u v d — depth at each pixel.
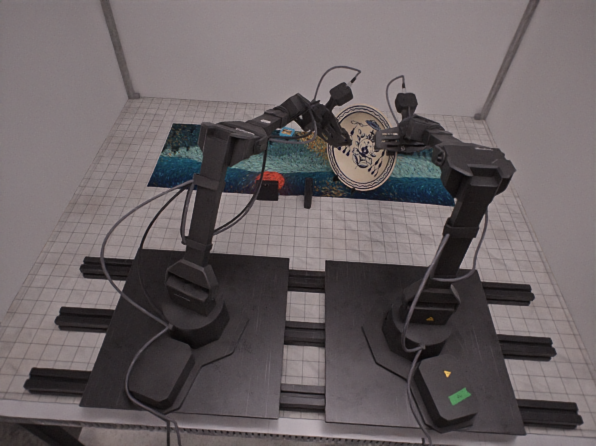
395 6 1.286
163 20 1.354
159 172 1.295
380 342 0.886
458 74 1.441
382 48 1.386
